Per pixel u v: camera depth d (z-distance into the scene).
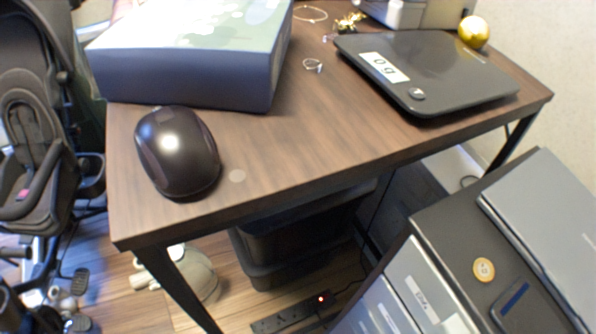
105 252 1.114
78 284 0.872
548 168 0.363
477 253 0.293
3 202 0.744
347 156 0.241
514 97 0.339
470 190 0.355
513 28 0.534
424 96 0.271
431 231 0.312
